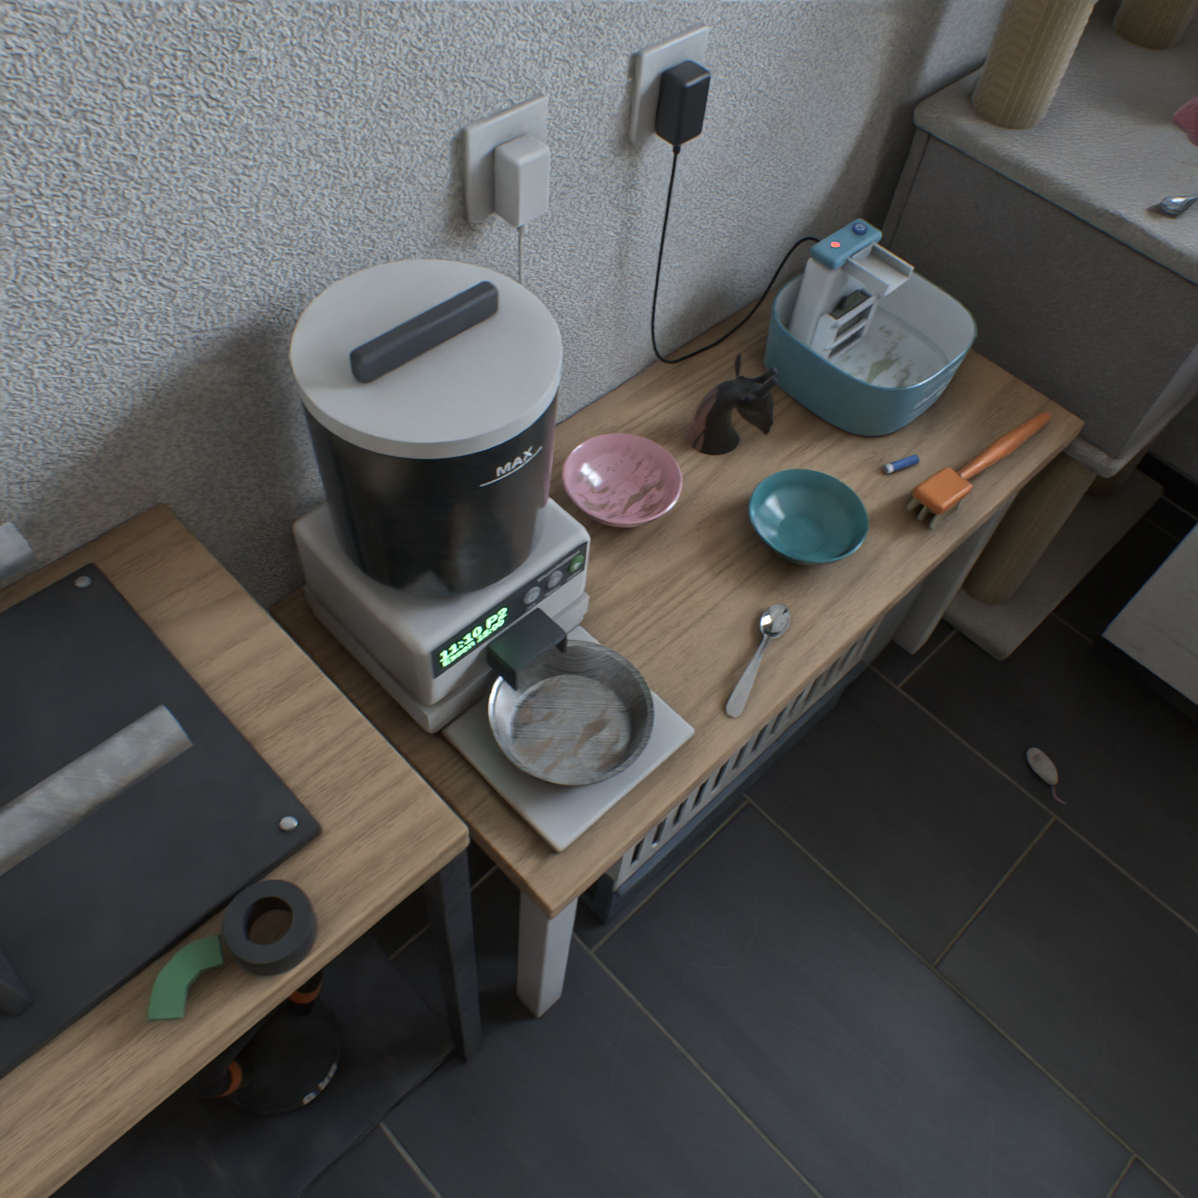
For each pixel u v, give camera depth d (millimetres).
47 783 532
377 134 752
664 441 1182
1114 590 1758
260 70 656
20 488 726
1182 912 1441
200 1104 1159
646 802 929
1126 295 1202
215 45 625
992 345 1369
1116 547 1813
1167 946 1411
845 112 1212
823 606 1069
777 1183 1208
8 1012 583
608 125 927
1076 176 1185
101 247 655
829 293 1186
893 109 1292
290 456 904
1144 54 1364
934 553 1122
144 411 760
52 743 688
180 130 643
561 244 987
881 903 1411
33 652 725
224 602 776
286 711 730
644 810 924
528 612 916
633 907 1378
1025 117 1219
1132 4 1356
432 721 917
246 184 701
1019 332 1329
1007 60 1180
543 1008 1268
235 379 803
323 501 976
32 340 661
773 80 1066
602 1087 1250
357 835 683
